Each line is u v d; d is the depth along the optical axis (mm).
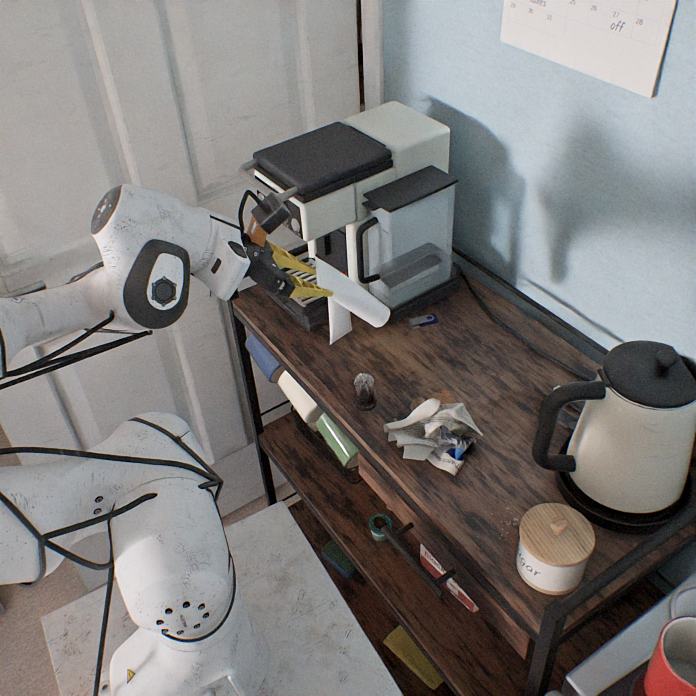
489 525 1028
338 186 1210
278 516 1181
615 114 1065
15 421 1535
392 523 1500
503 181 1325
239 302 1438
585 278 1250
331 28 1459
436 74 1361
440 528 1044
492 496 1063
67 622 1068
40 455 1617
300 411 1388
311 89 1509
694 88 949
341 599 1068
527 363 1263
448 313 1375
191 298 1618
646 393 895
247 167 1250
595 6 1015
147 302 912
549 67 1132
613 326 1240
